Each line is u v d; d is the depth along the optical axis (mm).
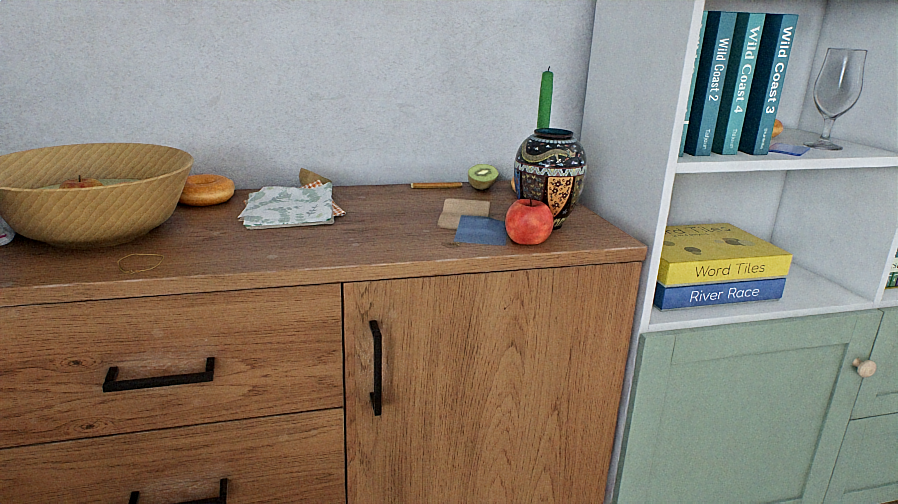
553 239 977
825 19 1339
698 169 1067
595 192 1264
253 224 979
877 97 1236
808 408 1317
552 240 973
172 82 1096
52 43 1030
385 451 982
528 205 955
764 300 1248
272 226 977
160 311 812
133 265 824
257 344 863
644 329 1143
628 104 1130
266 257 866
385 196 1159
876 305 1276
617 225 1191
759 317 1205
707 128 1090
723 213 1460
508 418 1022
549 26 1232
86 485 872
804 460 1374
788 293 1294
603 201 1236
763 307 1228
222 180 1083
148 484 896
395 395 950
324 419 933
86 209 802
